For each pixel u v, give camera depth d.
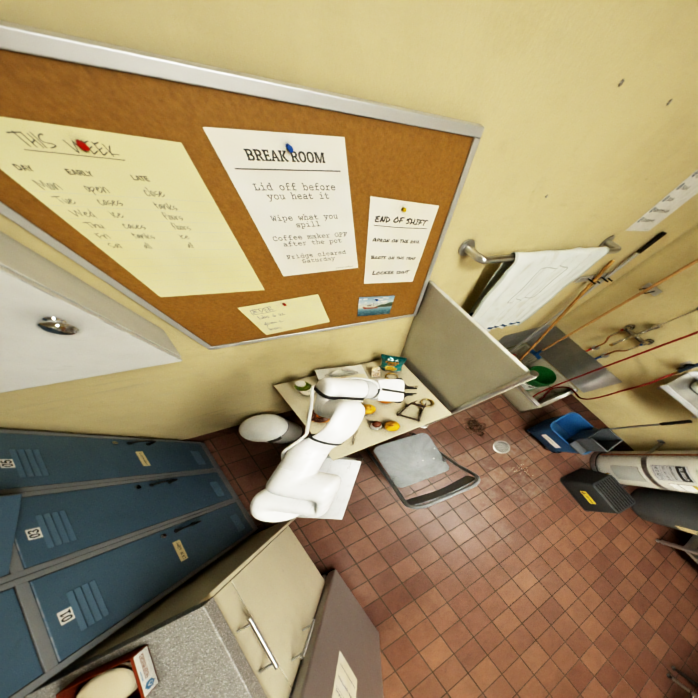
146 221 0.335
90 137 0.251
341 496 1.018
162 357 0.480
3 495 0.556
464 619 1.350
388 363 1.072
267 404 1.259
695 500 1.612
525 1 0.278
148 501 0.859
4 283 0.270
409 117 0.331
